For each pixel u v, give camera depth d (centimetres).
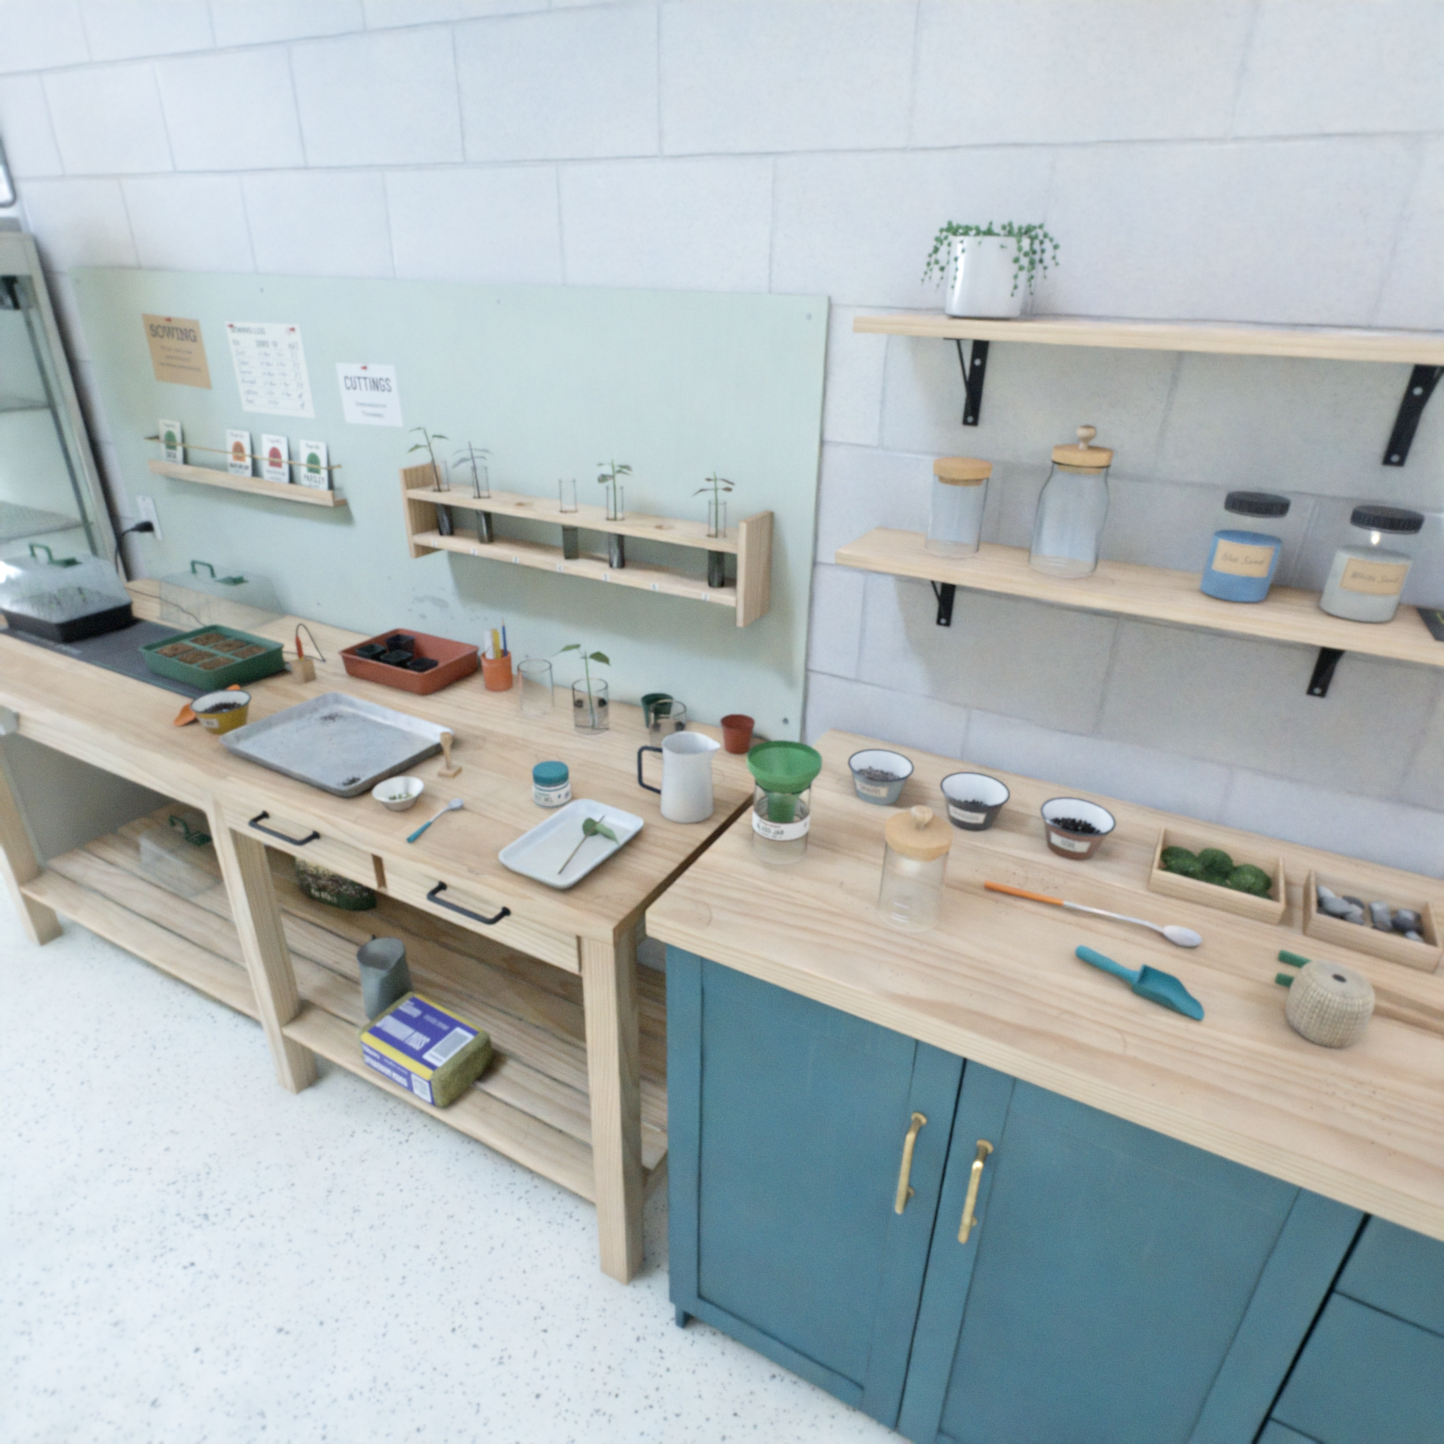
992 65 119.6
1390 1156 87.7
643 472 166.6
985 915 119.5
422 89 160.0
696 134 140.8
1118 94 114.5
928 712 159.1
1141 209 117.9
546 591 188.4
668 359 155.8
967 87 121.8
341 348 189.8
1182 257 117.7
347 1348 155.8
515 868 133.1
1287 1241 93.2
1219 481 125.2
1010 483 138.3
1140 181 116.8
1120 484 131.2
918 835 112.1
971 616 149.0
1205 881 124.6
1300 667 129.1
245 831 168.5
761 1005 116.5
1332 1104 93.2
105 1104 199.4
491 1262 170.0
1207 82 110.1
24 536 236.5
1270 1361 99.8
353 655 199.7
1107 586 123.4
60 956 241.1
